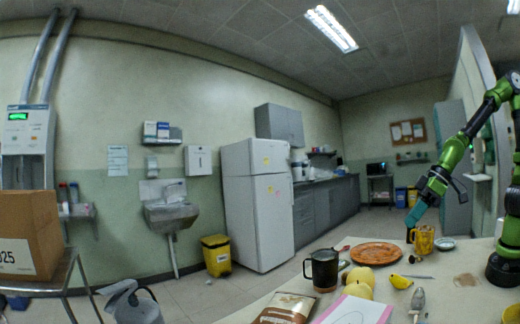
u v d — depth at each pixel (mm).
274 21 2025
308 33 2271
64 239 1035
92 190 1324
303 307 372
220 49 2507
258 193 1912
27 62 737
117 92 1546
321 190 2862
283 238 2101
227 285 1672
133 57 1654
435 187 327
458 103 1652
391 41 2251
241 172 2049
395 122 3980
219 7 1699
